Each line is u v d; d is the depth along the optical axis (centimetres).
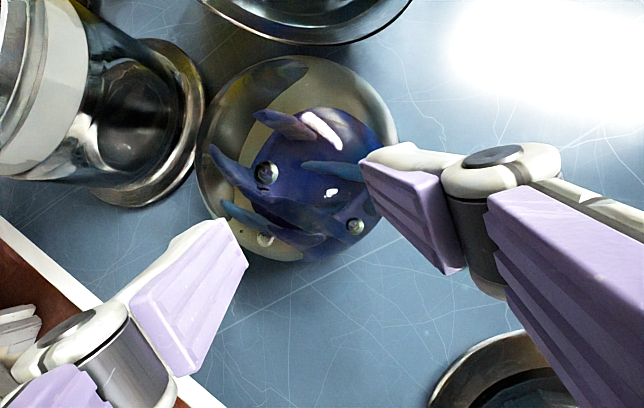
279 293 14.3
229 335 15.0
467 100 12.4
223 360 15.0
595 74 11.1
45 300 142.1
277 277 14.4
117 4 19.3
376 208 7.2
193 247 5.6
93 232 18.4
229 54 16.3
